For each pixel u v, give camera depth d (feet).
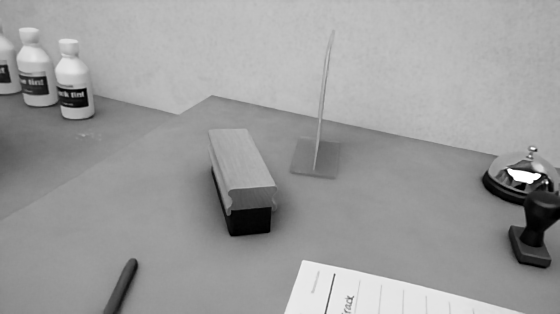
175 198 1.801
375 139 2.442
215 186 1.901
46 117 2.718
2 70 2.873
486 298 1.473
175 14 2.717
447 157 2.325
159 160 2.050
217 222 1.688
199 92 2.871
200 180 1.932
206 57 2.760
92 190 1.804
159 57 2.866
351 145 2.353
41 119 2.690
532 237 1.645
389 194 1.964
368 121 2.584
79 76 2.629
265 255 1.551
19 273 1.403
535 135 2.336
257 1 2.526
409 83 2.430
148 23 2.799
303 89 2.636
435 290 1.470
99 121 2.734
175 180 1.916
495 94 2.319
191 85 2.870
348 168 2.135
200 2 2.637
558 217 1.579
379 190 1.986
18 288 1.353
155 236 1.592
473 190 2.057
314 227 1.712
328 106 2.627
